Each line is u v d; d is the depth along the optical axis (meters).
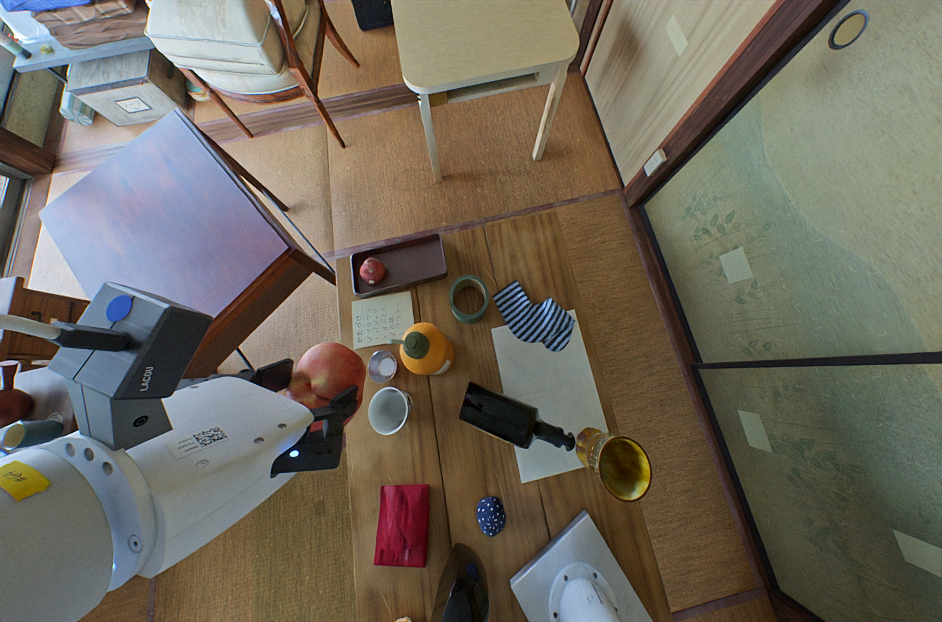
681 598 1.033
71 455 0.124
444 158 1.524
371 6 1.631
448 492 0.511
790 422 0.872
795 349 0.851
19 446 0.700
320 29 1.307
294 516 1.117
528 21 1.047
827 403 0.771
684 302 1.242
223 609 1.046
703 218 1.079
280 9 1.035
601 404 0.544
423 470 0.520
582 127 1.560
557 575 0.460
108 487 0.121
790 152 0.779
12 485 0.098
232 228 0.801
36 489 0.101
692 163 1.084
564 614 0.422
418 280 0.581
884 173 0.621
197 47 1.047
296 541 1.096
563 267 0.614
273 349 1.282
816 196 0.741
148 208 0.822
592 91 1.585
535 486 0.511
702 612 1.021
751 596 1.030
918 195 0.582
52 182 1.525
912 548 0.658
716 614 1.020
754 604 1.025
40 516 0.098
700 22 0.925
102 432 0.121
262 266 0.771
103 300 0.122
